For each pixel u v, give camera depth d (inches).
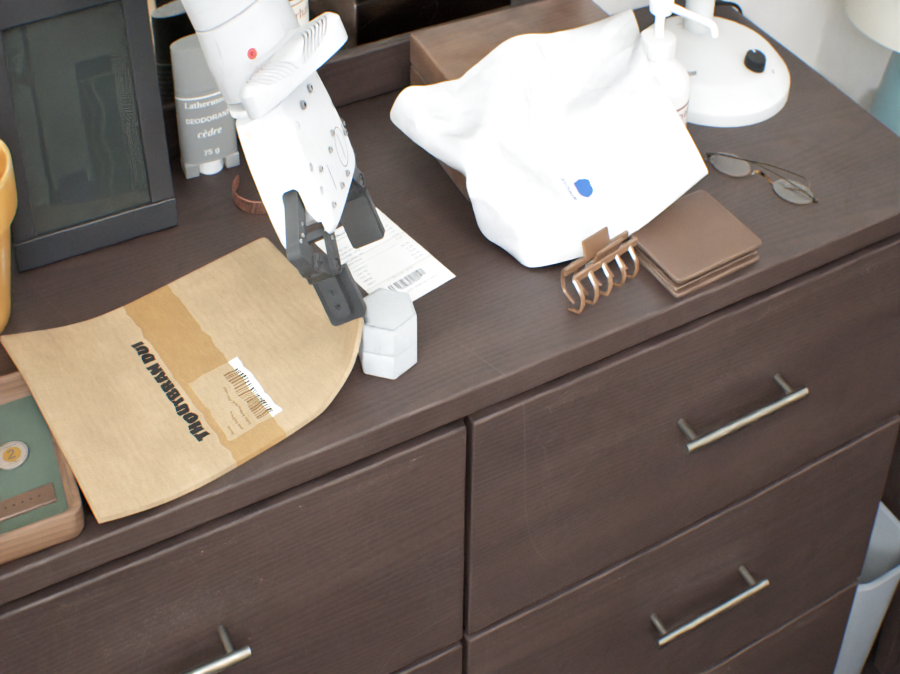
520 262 44.73
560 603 48.14
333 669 43.19
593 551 47.61
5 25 41.25
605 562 48.37
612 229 45.16
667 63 45.35
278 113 35.03
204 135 48.09
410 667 45.50
